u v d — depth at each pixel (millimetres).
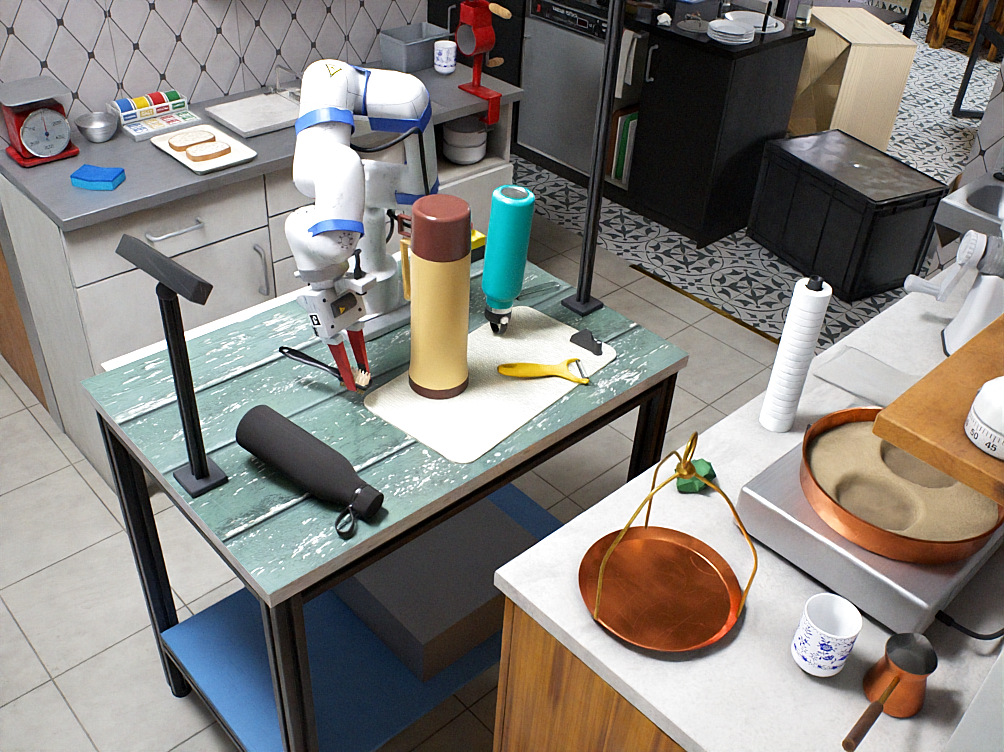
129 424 1510
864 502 1241
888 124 4582
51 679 2096
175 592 2315
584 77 3956
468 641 1916
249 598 2020
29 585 2306
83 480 2612
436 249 1432
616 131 4013
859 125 4566
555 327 1794
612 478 2734
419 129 1485
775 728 1071
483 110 2692
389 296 1764
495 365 1685
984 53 6396
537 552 1271
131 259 1215
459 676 1890
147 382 1600
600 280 3638
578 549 1280
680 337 3347
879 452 1301
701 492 1383
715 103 3528
